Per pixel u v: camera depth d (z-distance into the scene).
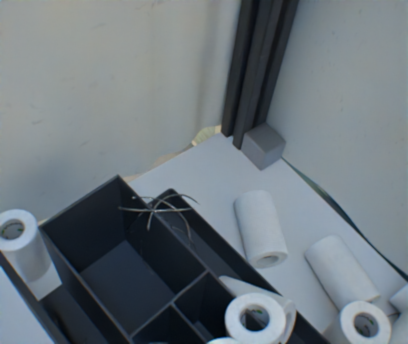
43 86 0.383
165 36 0.443
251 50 0.484
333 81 0.472
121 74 0.437
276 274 0.513
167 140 0.573
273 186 0.579
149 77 0.459
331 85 0.477
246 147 0.589
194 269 0.396
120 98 0.461
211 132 1.315
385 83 0.430
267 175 0.588
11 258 0.436
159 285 0.490
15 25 0.330
